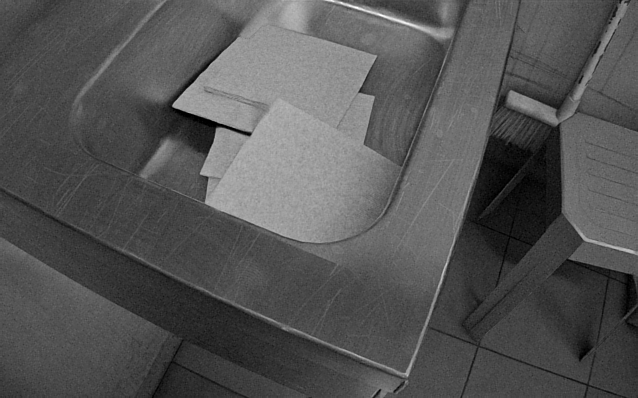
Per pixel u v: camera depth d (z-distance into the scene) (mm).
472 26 388
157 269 282
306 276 282
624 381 1072
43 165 314
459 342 1134
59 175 310
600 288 1199
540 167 1311
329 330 267
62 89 347
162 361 1047
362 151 447
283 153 436
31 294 547
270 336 287
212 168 457
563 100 1103
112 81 374
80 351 700
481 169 1370
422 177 315
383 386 281
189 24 447
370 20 578
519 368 1100
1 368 521
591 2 871
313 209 425
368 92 521
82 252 335
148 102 436
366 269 284
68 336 656
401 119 505
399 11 569
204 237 292
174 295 304
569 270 1224
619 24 875
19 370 559
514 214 1303
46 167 313
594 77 1009
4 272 487
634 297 1130
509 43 381
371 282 281
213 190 418
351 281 281
